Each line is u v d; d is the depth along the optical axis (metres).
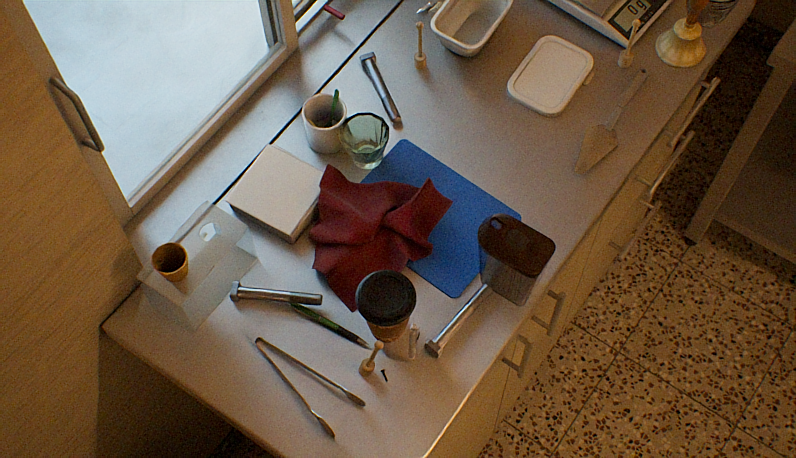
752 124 2.124
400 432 1.448
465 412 1.719
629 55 1.721
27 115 1.135
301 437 1.445
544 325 1.782
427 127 1.685
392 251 1.566
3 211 1.192
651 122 1.691
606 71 1.738
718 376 2.456
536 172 1.646
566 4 1.769
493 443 2.377
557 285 1.851
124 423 1.793
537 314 1.832
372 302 1.415
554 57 1.739
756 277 2.575
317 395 1.473
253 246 1.582
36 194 1.225
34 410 1.505
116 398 1.711
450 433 1.700
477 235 1.450
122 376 1.685
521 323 1.529
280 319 1.526
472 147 1.667
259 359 1.497
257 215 1.570
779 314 2.530
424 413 1.461
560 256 1.577
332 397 1.471
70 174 1.259
